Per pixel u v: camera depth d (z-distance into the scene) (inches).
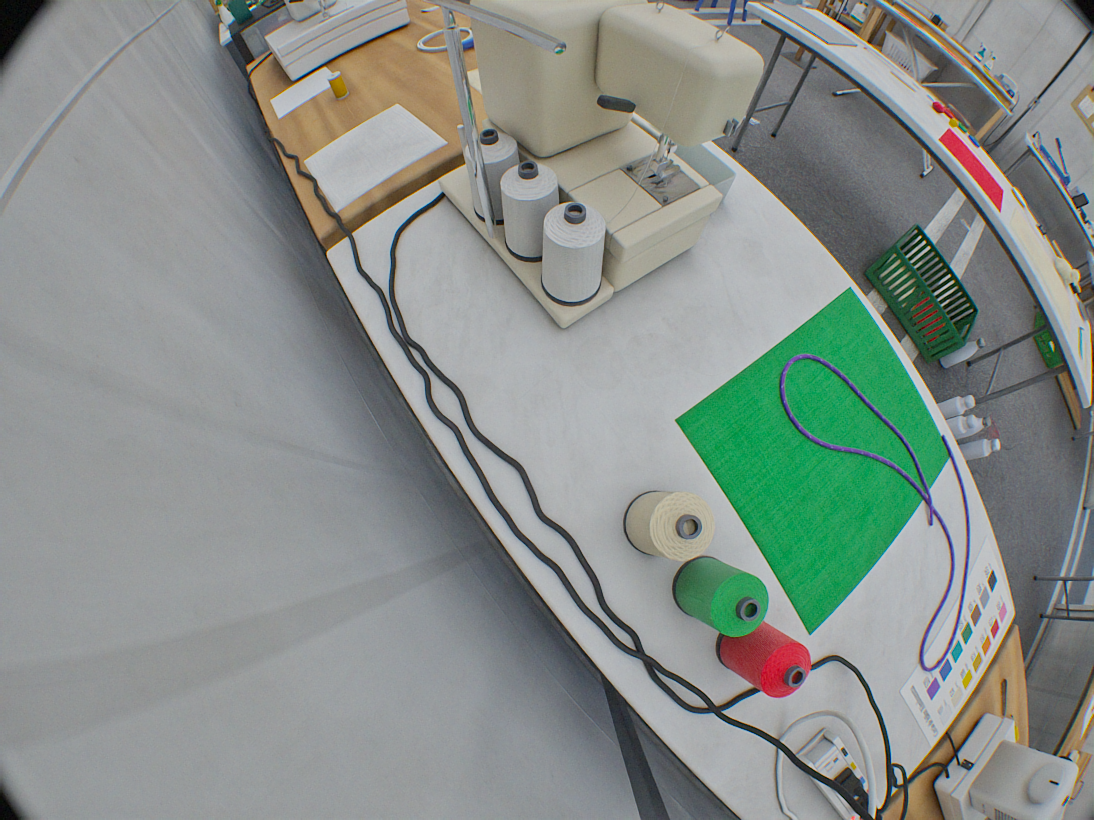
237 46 22.38
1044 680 26.75
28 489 2.29
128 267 7.44
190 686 4.09
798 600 14.11
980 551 14.19
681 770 35.42
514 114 12.26
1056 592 37.26
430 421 15.68
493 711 14.85
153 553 5.10
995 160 63.86
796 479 15.24
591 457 15.43
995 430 45.92
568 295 14.77
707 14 73.78
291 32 20.86
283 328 21.36
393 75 21.54
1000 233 22.12
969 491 15.03
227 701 4.69
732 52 7.16
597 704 30.60
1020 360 49.75
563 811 11.93
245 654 6.05
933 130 23.72
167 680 3.67
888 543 14.54
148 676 3.32
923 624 13.54
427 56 22.13
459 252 17.40
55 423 3.42
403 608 14.88
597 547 14.70
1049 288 19.73
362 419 27.20
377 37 23.82
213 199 17.25
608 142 14.28
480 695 15.05
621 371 16.17
